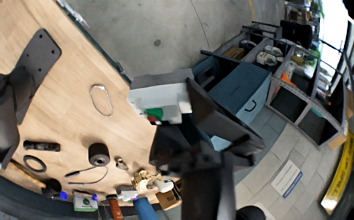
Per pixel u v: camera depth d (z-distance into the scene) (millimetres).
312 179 376
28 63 75
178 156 89
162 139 155
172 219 828
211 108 76
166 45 1039
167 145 154
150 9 743
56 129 171
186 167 95
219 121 79
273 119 910
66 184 257
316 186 305
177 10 842
